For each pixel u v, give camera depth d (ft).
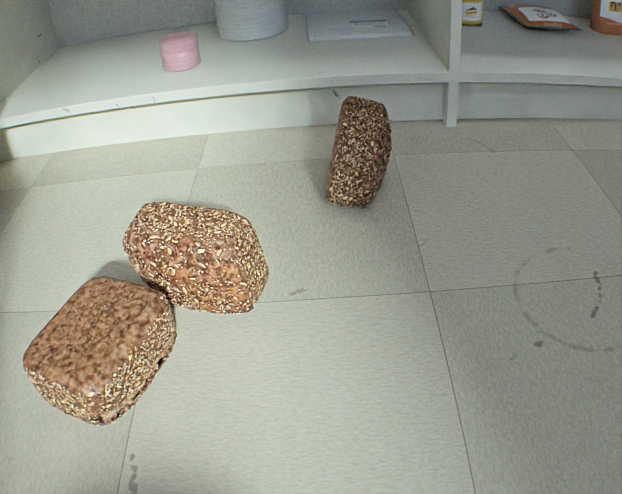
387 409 1.591
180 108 2.956
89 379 1.408
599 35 3.425
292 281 2.058
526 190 2.447
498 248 2.135
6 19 3.006
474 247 2.149
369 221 2.322
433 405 1.588
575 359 1.668
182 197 2.560
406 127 2.984
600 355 1.667
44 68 3.477
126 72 3.122
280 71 2.879
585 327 1.771
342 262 2.126
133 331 1.550
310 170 2.674
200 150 2.917
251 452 1.499
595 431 1.443
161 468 1.460
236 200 2.508
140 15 3.772
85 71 3.256
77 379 1.405
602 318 1.795
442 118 3.039
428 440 1.495
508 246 2.141
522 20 3.372
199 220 1.731
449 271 2.048
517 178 2.530
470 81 2.795
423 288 1.986
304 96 2.943
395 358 1.742
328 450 1.493
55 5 3.637
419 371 1.694
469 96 2.954
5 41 3.032
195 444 1.525
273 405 1.627
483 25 3.484
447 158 2.700
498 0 3.763
